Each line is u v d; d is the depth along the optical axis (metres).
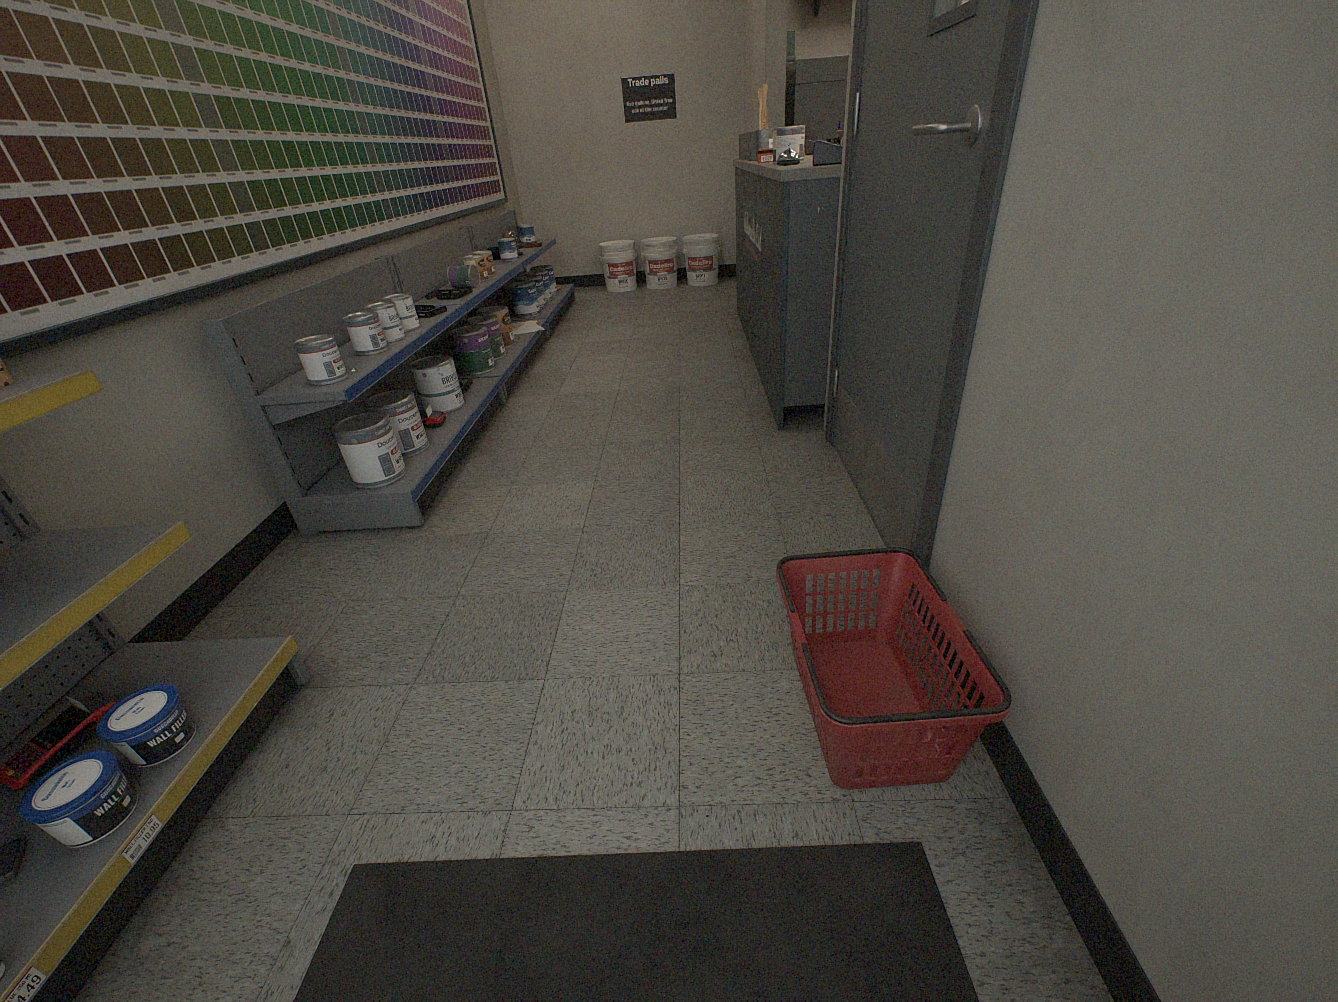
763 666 1.301
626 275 4.844
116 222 1.379
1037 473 0.882
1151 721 0.680
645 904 0.903
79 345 1.309
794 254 2.015
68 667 1.202
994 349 0.987
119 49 1.410
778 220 2.057
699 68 4.416
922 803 1.012
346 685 1.345
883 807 1.011
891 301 1.475
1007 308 0.940
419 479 1.896
